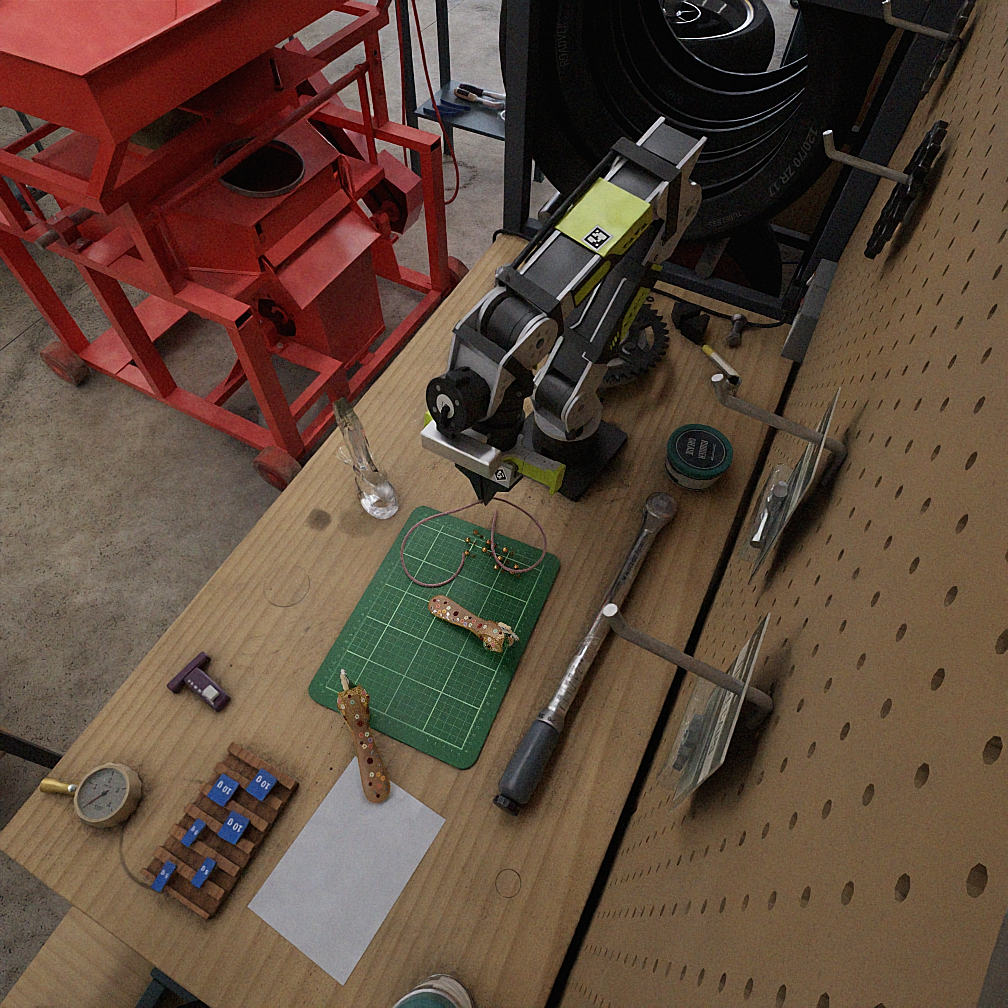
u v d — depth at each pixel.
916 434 0.262
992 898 0.109
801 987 0.159
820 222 1.693
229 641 0.824
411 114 2.627
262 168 2.032
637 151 0.679
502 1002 0.630
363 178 2.005
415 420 1.021
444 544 0.900
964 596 0.166
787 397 1.087
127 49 1.113
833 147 0.485
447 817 0.719
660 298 1.182
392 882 0.684
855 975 0.139
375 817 0.717
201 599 0.855
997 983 0.070
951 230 0.351
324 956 0.647
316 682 0.795
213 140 1.471
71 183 1.323
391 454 0.985
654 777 0.560
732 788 0.303
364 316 2.110
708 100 1.427
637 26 1.388
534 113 1.137
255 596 0.858
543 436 0.922
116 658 1.712
